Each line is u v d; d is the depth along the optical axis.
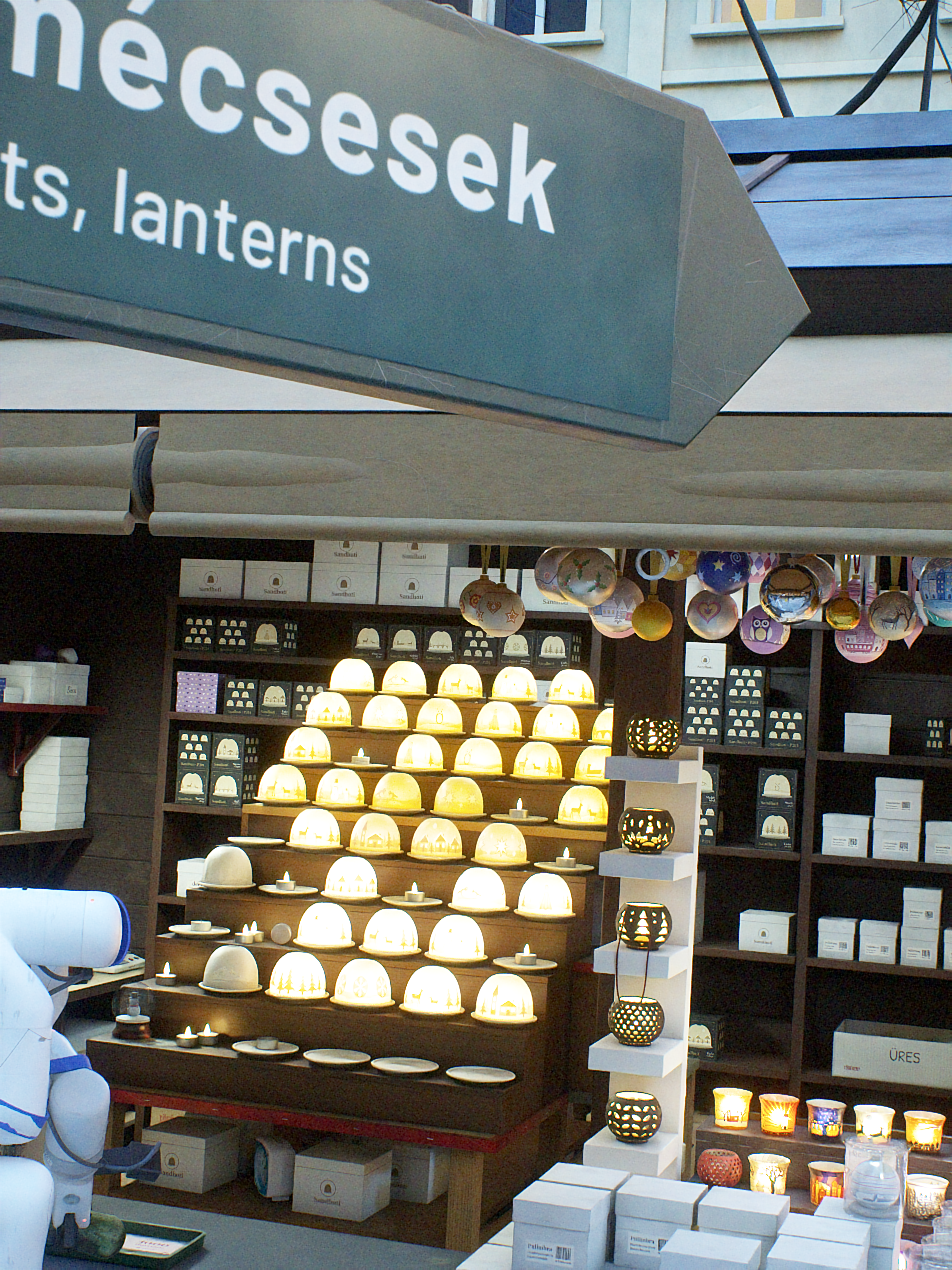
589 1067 2.876
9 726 5.596
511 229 0.530
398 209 0.502
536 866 3.642
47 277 0.431
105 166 0.441
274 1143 3.268
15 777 5.639
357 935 3.500
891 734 5.026
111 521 2.110
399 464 2.012
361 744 4.026
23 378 2.599
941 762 4.738
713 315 0.589
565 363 0.544
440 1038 3.190
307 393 2.271
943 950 4.949
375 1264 2.775
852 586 2.870
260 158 0.471
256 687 5.379
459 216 0.516
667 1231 2.609
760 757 5.134
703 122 0.586
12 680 5.387
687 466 1.914
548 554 2.903
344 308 0.490
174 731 5.481
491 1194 3.372
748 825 5.133
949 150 3.840
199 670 5.620
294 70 0.478
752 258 0.602
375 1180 3.196
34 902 2.051
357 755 4.028
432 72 0.509
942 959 4.941
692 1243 2.396
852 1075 4.766
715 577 2.627
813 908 4.906
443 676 4.124
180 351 0.465
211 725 5.666
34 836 5.435
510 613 2.919
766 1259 2.564
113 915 2.065
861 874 5.029
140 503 2.134
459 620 5.435
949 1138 3.014
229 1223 2.947
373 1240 2.899
